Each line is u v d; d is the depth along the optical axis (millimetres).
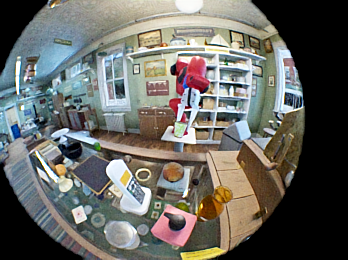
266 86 1220
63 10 489
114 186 326
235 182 254
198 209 413
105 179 347
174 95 2130
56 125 3536
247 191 189
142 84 2260
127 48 1793
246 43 1094
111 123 2785
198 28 1372
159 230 107
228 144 1107
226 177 296
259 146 251
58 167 314
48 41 1043
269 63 899
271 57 753
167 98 2204
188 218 123
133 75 2242
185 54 1565
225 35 1241
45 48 1210
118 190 303
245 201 157
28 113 2889
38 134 1225
